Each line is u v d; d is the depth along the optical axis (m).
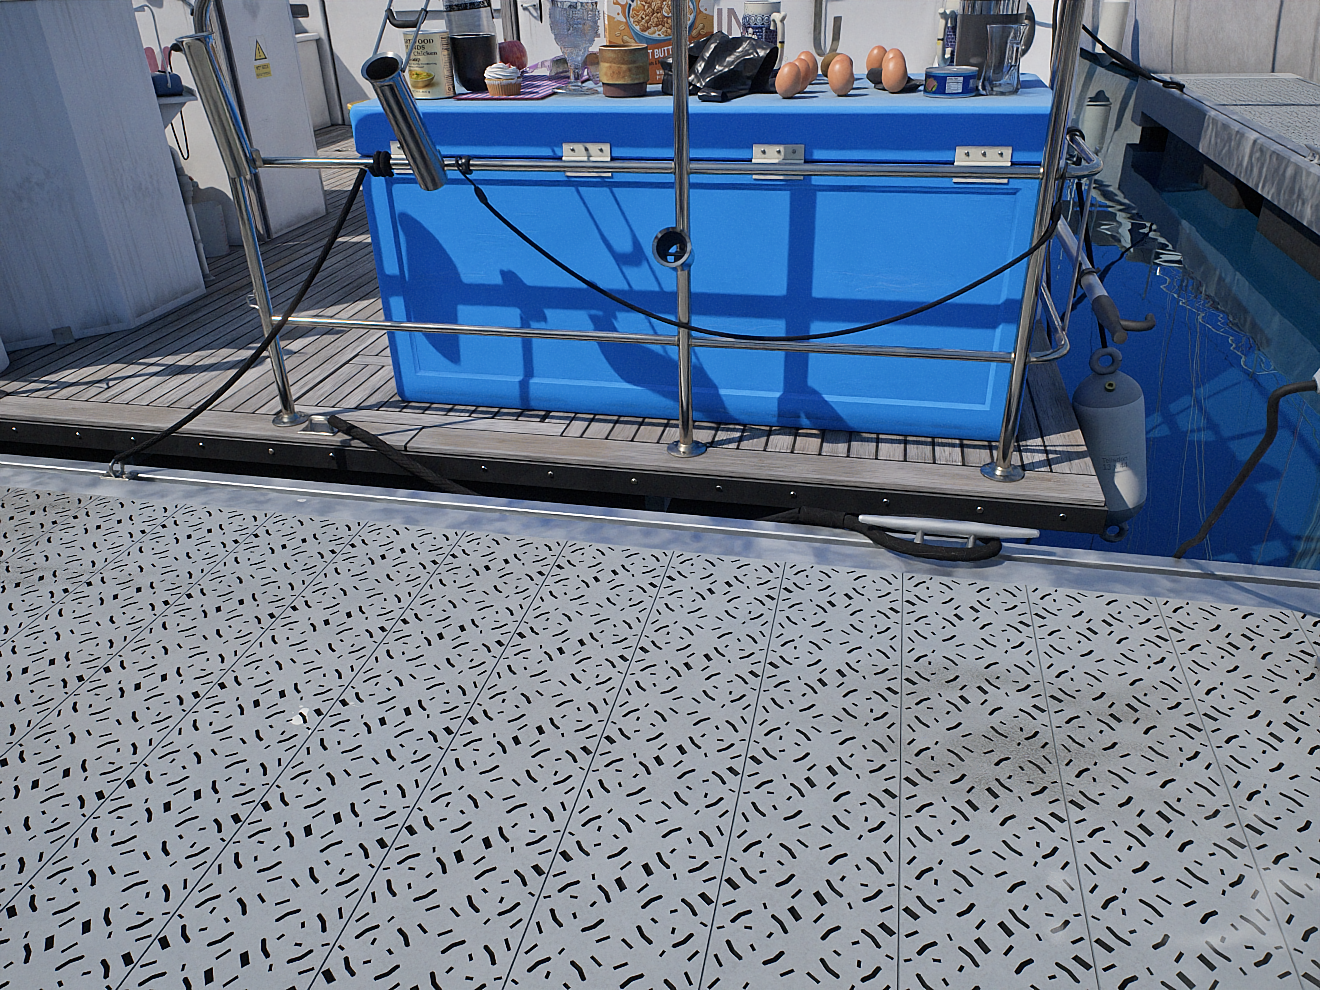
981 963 0.871
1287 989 0.841
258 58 3.125
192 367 2.235
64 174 2.285
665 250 1.580
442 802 1.056
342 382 2.129
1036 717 1.146
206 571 1.475
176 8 2.883
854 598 1.367
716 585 1.404
